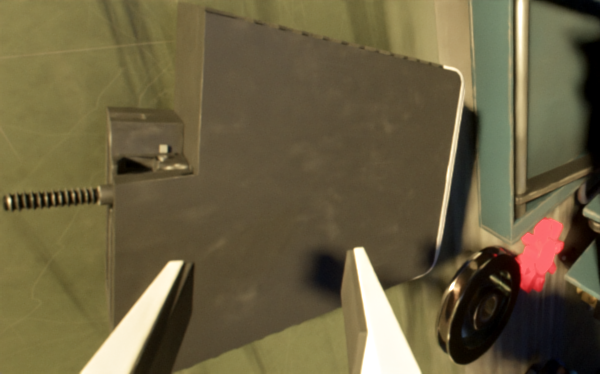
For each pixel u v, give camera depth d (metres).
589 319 0.637
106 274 0.120
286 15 0.148
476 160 0.269
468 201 0.275
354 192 0.144
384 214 0.159
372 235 0.156
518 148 0.270
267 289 0.125
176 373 0.146
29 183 0.105
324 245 0.139
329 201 0.136
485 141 0.255
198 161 0.101
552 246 0.388
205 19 0.095
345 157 0.137
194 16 0.104
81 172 0.113
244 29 0.103
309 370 0.196
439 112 0.171
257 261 0.120
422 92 0.160
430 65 0.160
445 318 0.260
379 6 0.180
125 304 0.096
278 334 0.177
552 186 0.301
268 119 0.113
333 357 0.207
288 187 0.123
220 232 0.110
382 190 0.155
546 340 0.484
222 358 0.159
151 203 0.095
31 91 0.102
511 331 0.389
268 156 0.115
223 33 0.099
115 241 0.091
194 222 0.104
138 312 0.066
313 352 0.196
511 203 0.257
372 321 0.079
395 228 0.166
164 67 0.122
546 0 0.291
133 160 0.106
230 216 0.111
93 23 0.108
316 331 0.194
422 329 0.267
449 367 0.308
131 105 0.118
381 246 0.162
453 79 0.174
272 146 0.116
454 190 0.259
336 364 0.210
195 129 0.103
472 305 0.275
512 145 0.241
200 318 0.111
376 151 0.148
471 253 0.294
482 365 0.354
